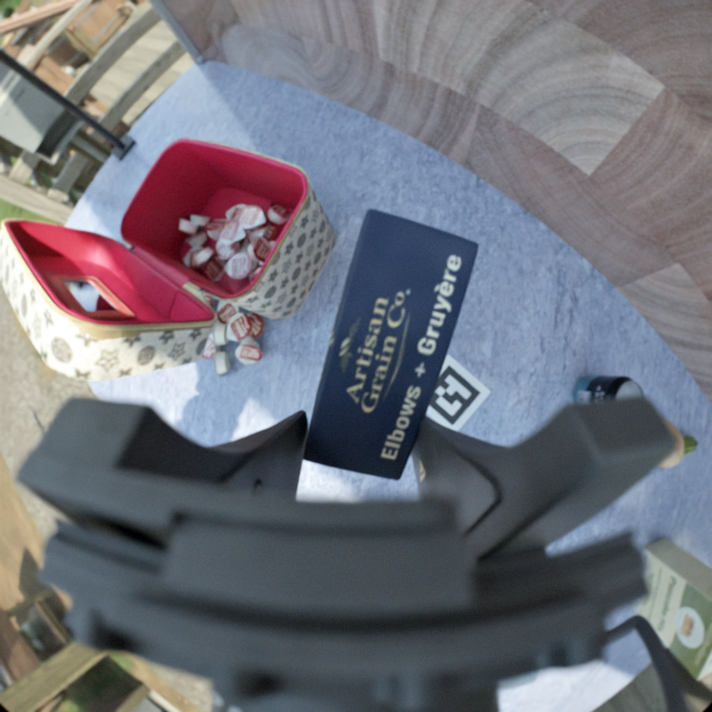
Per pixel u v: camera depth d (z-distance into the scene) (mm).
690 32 65
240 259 436
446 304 112
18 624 1605
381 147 451
